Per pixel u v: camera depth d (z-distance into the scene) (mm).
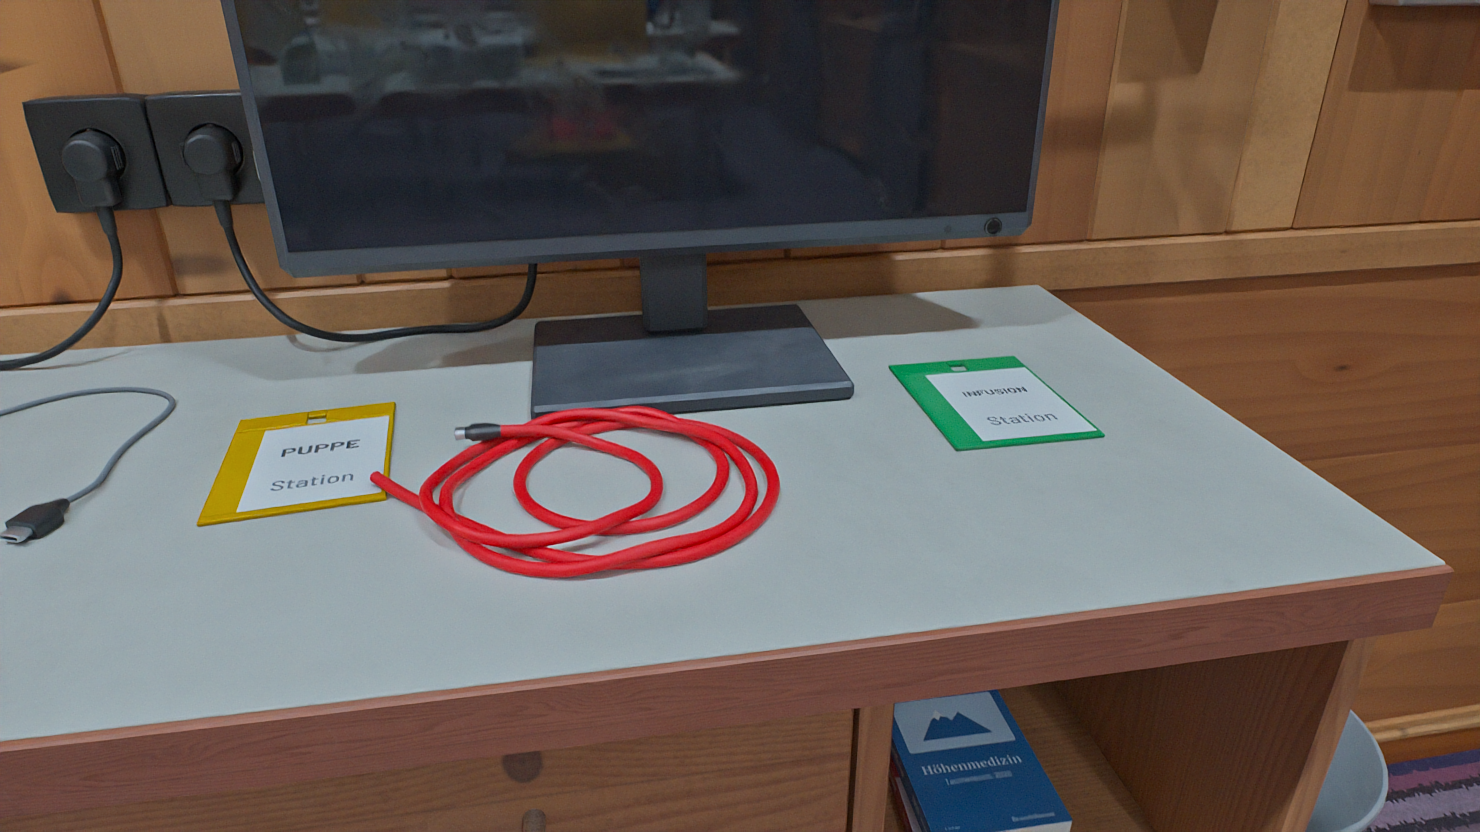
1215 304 954
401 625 438
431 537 505
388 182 616
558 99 611
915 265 870
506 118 611
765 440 603
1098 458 577
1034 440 593
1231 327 969
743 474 551
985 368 697
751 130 641
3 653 422
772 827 503
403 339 770
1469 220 966
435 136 608
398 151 608
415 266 646
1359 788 957
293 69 577
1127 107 847
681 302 724
